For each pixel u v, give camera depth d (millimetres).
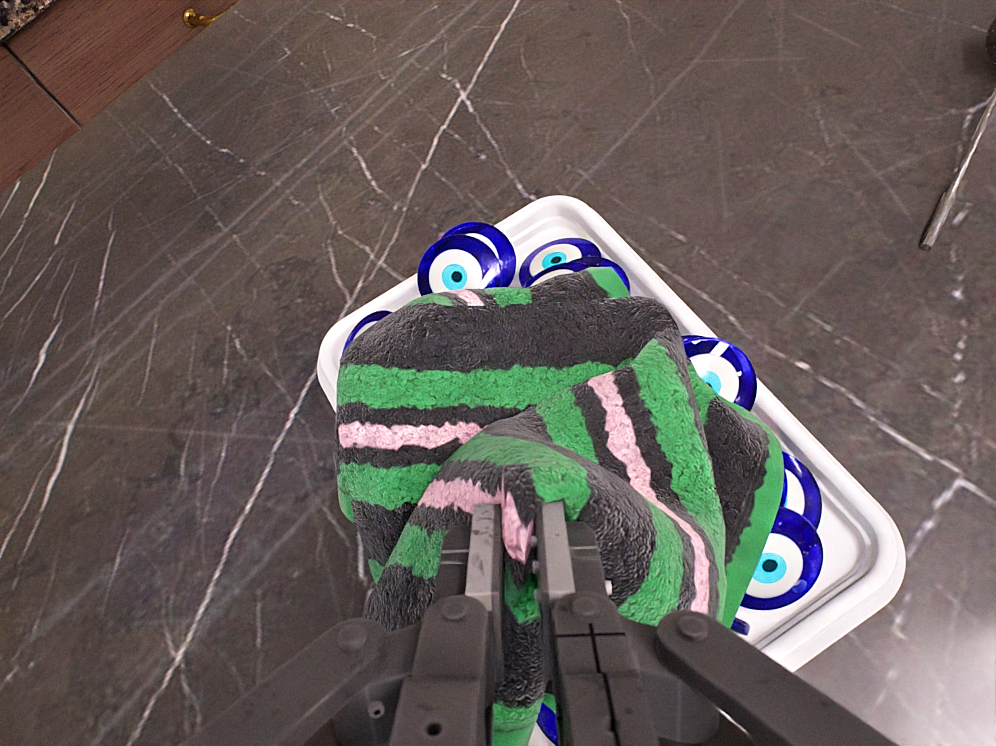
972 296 372
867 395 358
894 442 345
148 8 737
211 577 381
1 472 440
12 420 458
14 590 400
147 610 379
